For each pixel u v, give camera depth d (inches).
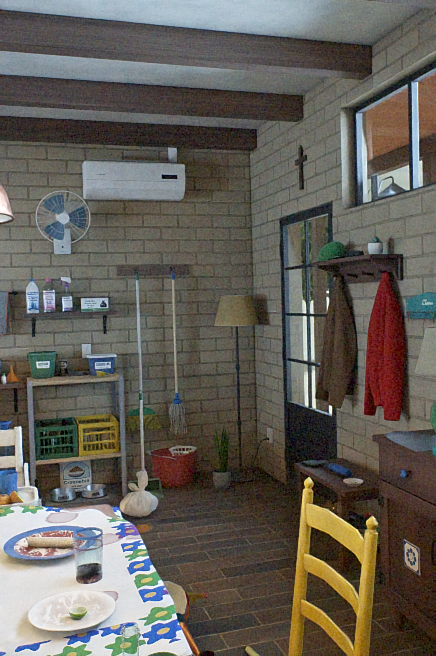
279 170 198.18
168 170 205.82
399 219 138.21
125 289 210.95
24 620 59.29
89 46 127.50
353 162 161.95
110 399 210.50
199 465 220.02
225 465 203.09
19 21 123.55
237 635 113.69
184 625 109.03
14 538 77.62
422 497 102.95
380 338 137.76
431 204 127.35
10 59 147.92
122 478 195.46
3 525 84.69
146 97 167.43
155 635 54.80
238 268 222.09
